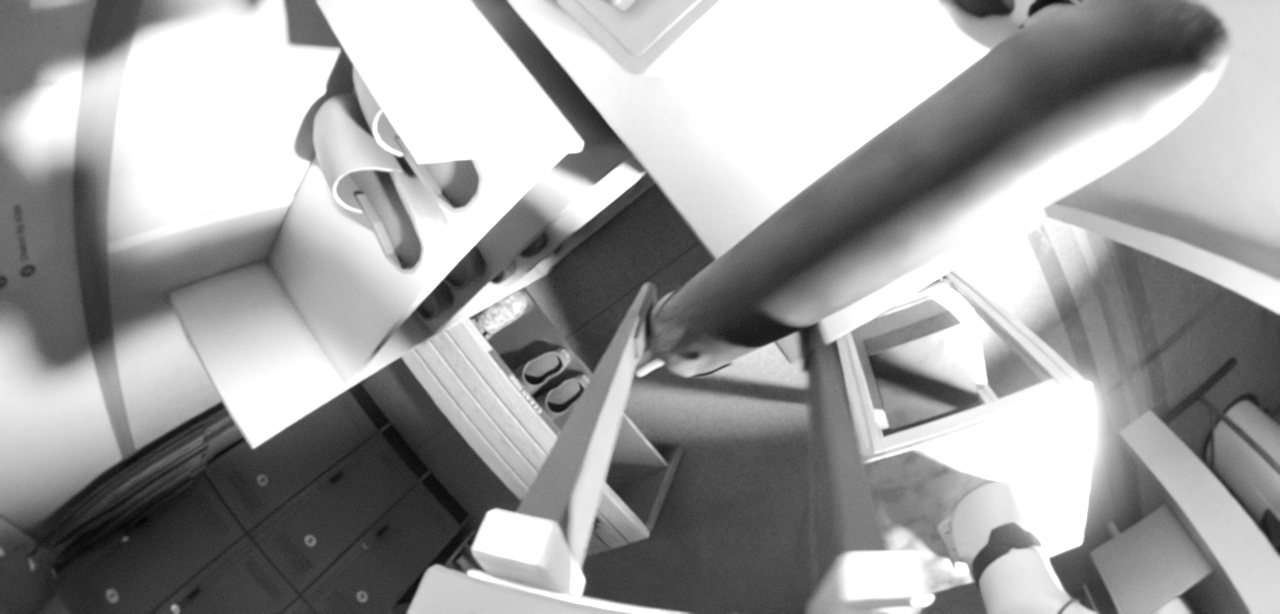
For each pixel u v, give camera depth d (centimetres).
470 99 35.2
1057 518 58.3
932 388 107.6
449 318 93.8
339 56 45.8
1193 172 39.8
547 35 42.5
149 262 41.4
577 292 154.2
